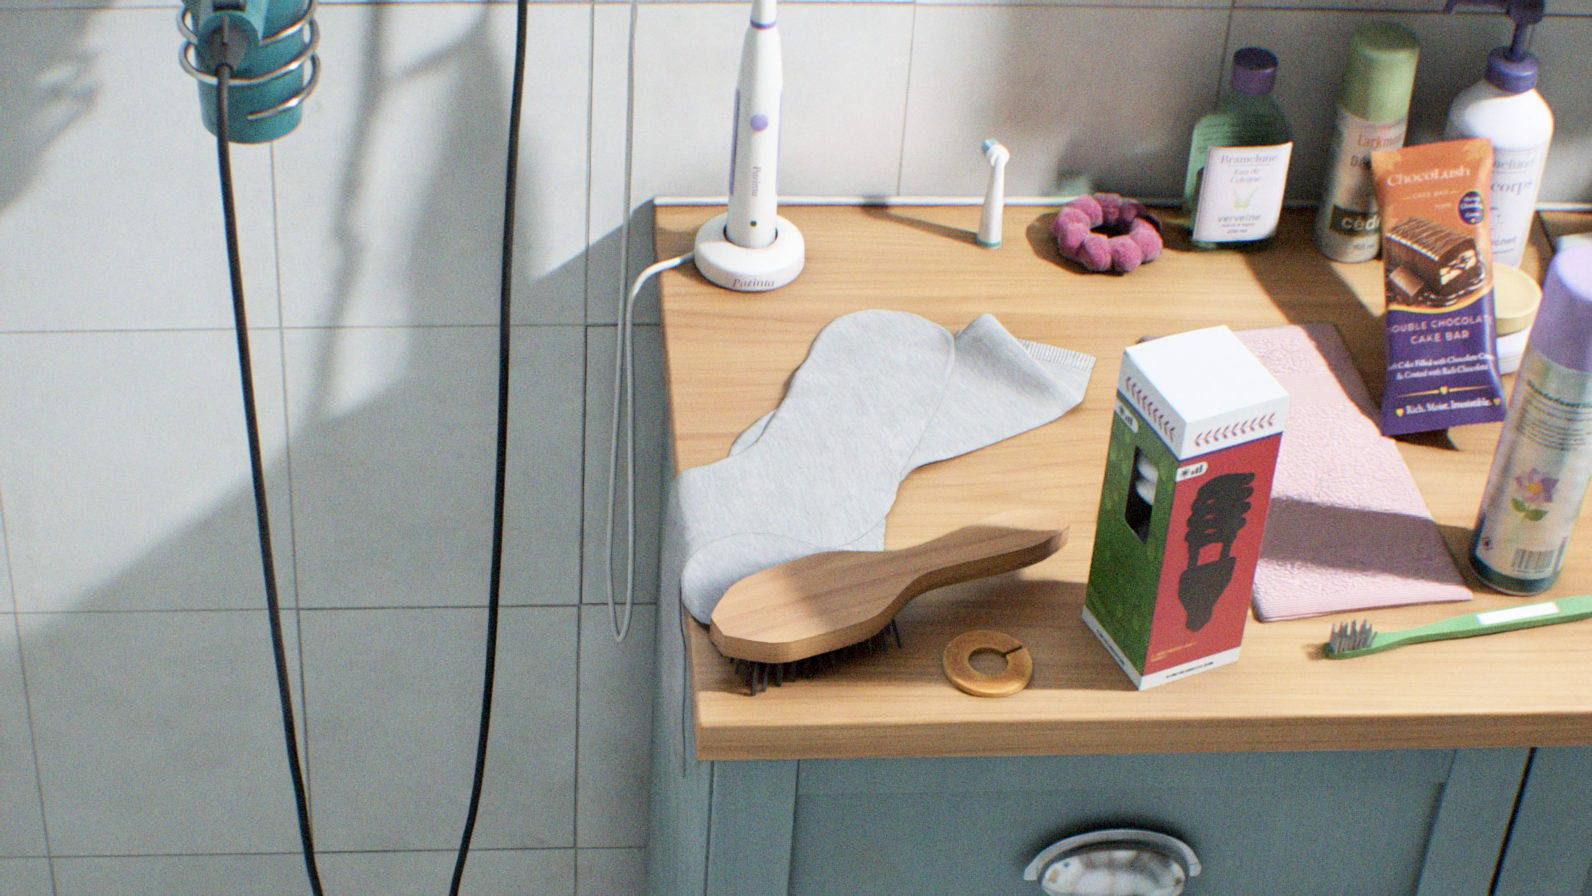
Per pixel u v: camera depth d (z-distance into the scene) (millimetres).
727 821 1904
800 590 1844
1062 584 1914
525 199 2155
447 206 2154
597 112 2113
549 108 2108
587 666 2445
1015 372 2032
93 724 2449
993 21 2086
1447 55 2125
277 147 2113
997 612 1894
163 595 2367
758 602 1835
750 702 1832
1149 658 1838
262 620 2391
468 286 2200
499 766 2509
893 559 1865
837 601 1839
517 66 2041
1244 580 1830
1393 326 2034
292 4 1917
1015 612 1895
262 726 2463
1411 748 1872
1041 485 1977
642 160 2141
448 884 2594
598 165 2141
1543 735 1872
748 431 1995
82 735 2456
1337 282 2138
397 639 2413
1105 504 1829
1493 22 2109
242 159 2117
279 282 2186
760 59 2003
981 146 2109
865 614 1833
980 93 2123
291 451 2286
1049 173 2170
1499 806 1942
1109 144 2157
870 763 1880
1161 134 2154
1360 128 2082
